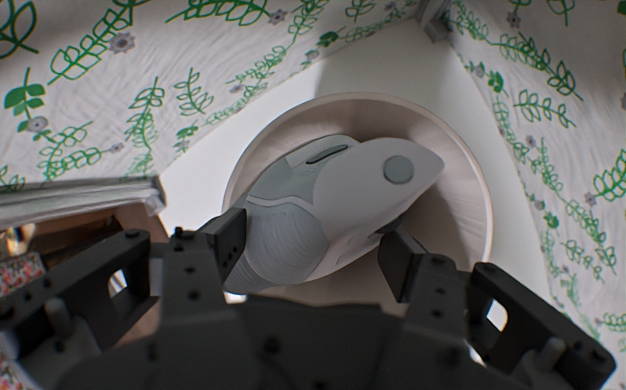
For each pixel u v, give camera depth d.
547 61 0.239
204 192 0.510
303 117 0.194
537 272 0.489
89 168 0.286
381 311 0.051
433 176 0.072
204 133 0.481
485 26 0.315
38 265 0.678
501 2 0.246
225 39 0.259
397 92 0.466
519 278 0.494
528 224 0.478
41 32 0.073
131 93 0.232
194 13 0.189
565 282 0.407
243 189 0.210
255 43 0.303
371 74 0.465
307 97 0.477
